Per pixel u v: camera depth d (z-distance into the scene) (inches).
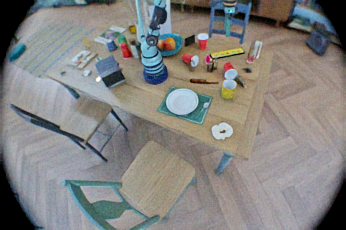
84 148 66.70
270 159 56.83
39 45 128.25
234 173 55.84
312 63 80.76
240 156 30.36
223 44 49.07
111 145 66.99
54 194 57.46
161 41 47.08
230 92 35.42
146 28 48.42
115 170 60.96
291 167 54.20
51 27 146.65
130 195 39.03
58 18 158.34
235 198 51.40
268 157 57.32
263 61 43.33
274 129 62.96
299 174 52.45
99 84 45.20
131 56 50.61
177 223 49.28
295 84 74.05
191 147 62.83
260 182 53.06
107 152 65.42
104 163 62.93
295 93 71.21
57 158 66.06
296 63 81.72
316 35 82.51
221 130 33.11
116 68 38.99
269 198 49.90
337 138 56.92
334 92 69.01
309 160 54.45
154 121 36.92
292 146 58.26
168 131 67.73
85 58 52.16
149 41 33.64
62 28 139.22
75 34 126.79
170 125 35.43
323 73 76.18
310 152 55.96
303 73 77.39
